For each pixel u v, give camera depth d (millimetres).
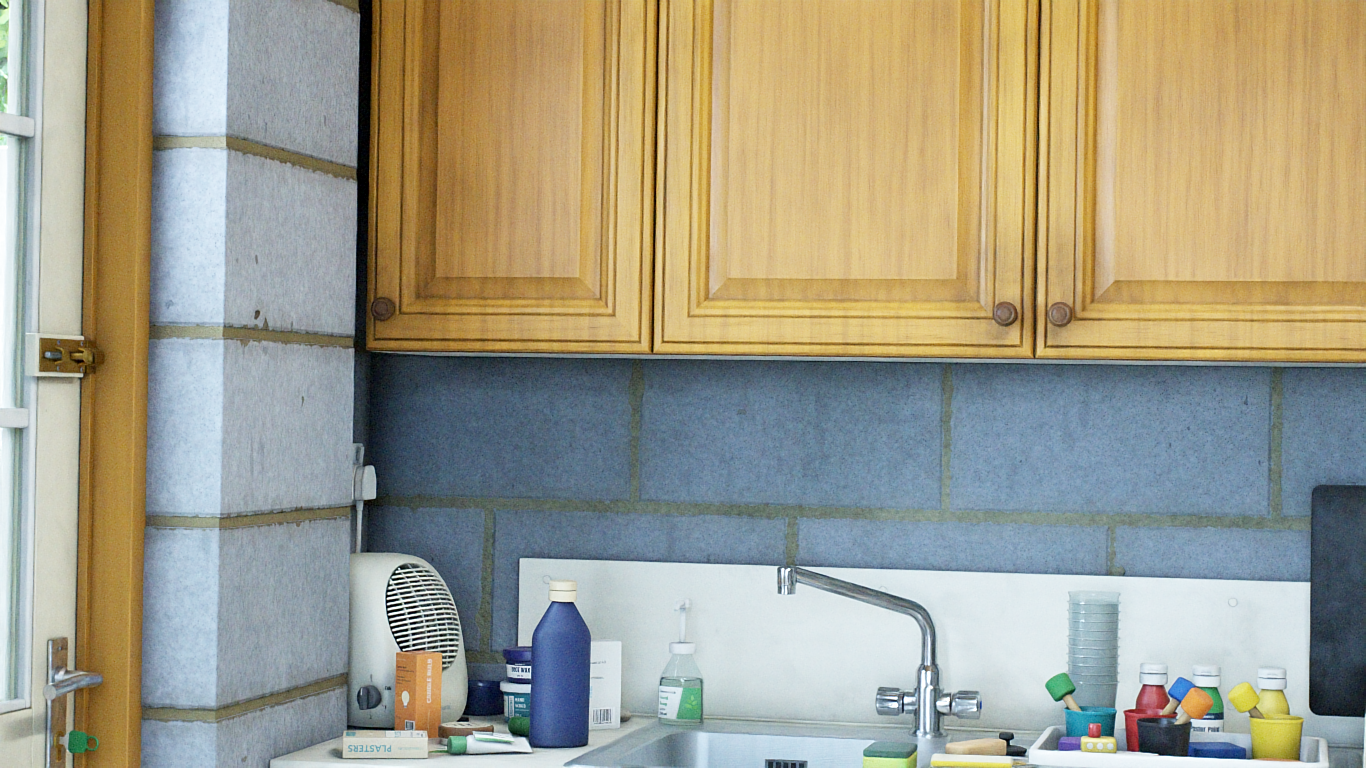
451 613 3615
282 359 3245
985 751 3239
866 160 3363
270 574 3217
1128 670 3577
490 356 3781
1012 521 3629
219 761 3074
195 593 3070
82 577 3054
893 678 3652
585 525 3771
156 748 3081
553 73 3462
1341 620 3397
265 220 3187
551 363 3787
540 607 3772
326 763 3201
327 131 3385
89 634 3061
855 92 3367
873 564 3673
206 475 3071
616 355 3538
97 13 3061
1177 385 3579
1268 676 3378
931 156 3343
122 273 3061
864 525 3677
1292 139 3239
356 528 3804
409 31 3507
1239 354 3249
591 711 3558
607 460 3765
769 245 3390
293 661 3294
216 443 3069
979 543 3639
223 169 3073
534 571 3775
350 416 3478
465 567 3812
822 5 3379
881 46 3360
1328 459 3531
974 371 3644
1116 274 3287
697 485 3734
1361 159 3219
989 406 3638
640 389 3755
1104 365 3603
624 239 3433
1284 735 3227
